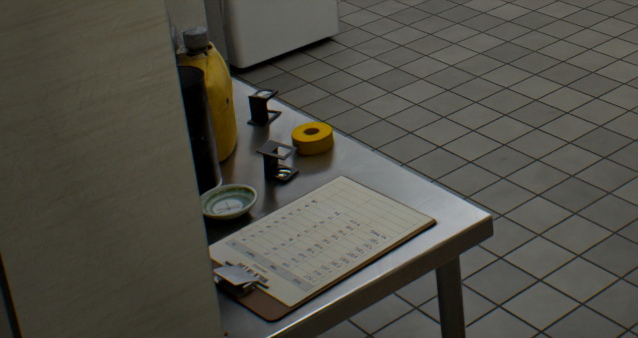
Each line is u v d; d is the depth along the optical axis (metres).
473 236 1.688
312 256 1.624
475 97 4.075
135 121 0.819
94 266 0.824
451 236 1.660
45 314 0.806
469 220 1.697
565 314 2.858
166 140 0.841
